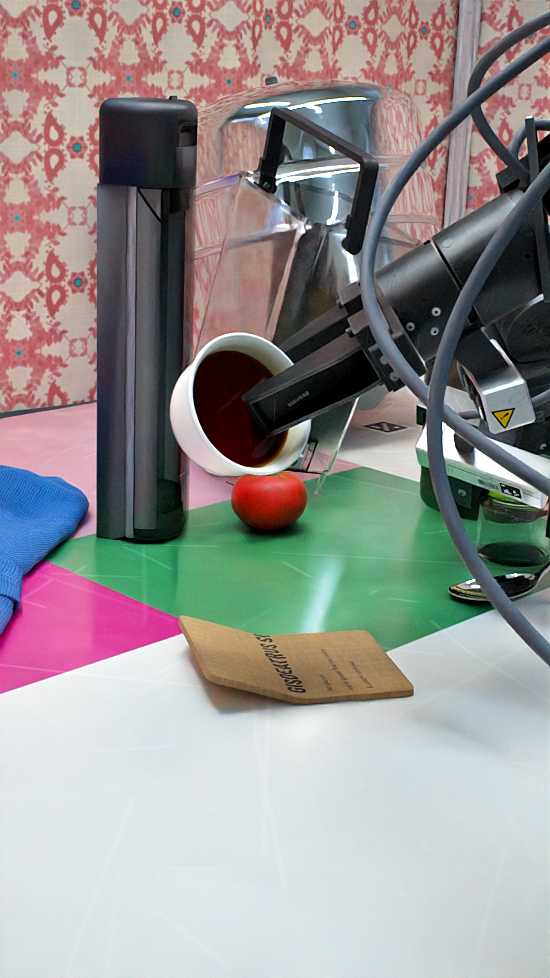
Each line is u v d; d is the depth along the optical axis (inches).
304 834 26.07
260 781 27.94
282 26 61.89
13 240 54.55
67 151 55.04
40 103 53.85
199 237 51.42
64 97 54.40
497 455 19.98
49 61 53.66
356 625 36.01
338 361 28.88
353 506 45.85
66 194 55.47
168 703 31.19
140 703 31.13
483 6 69.14
